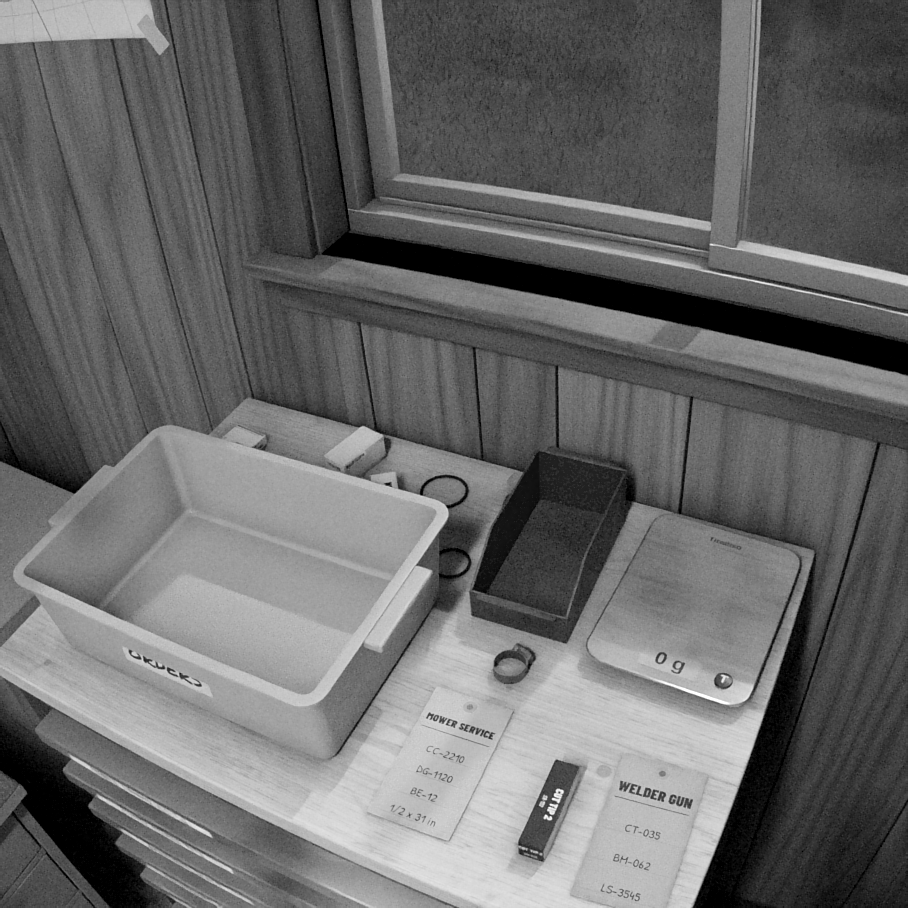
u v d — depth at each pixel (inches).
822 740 48.40
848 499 38.45
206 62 39.76
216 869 40.54
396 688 36.71
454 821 31.99
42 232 52.52
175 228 47.16
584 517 42.91
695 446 40.62
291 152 40.13
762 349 35.69
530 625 37.83
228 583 41.35
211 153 42.95
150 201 46.96
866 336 35.93
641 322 37.61
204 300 49.50
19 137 48.42
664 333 36.92
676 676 35.23
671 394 39.56
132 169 45.96
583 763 33.49
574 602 37.25
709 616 37.29
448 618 39.24
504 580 40.41
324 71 40.16
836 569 40.99
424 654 37.90
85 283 53.48
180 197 45.64
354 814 32.54
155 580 41.74
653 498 43.56
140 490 41.94
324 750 33.68
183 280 49.30
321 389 49.51
